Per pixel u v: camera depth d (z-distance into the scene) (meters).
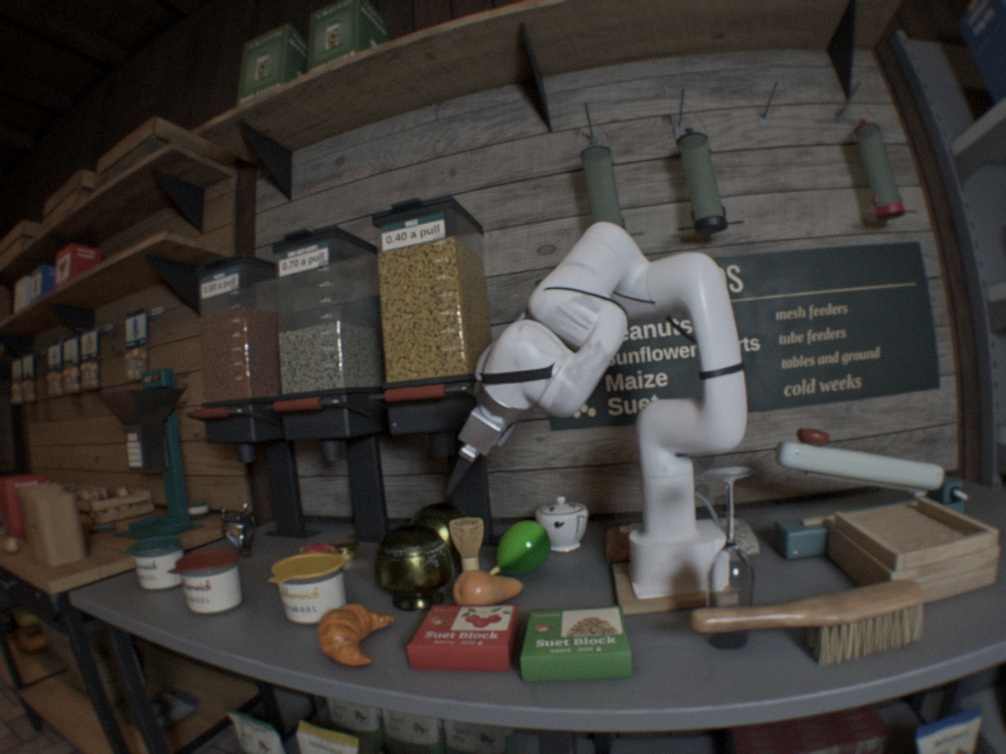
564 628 0.533
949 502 0.588
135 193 1.375
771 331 0.969
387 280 0.911
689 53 1.006
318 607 0.654
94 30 1.547
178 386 1.501
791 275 0.953
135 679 0.725
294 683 0.512
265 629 0.631
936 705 0.788
